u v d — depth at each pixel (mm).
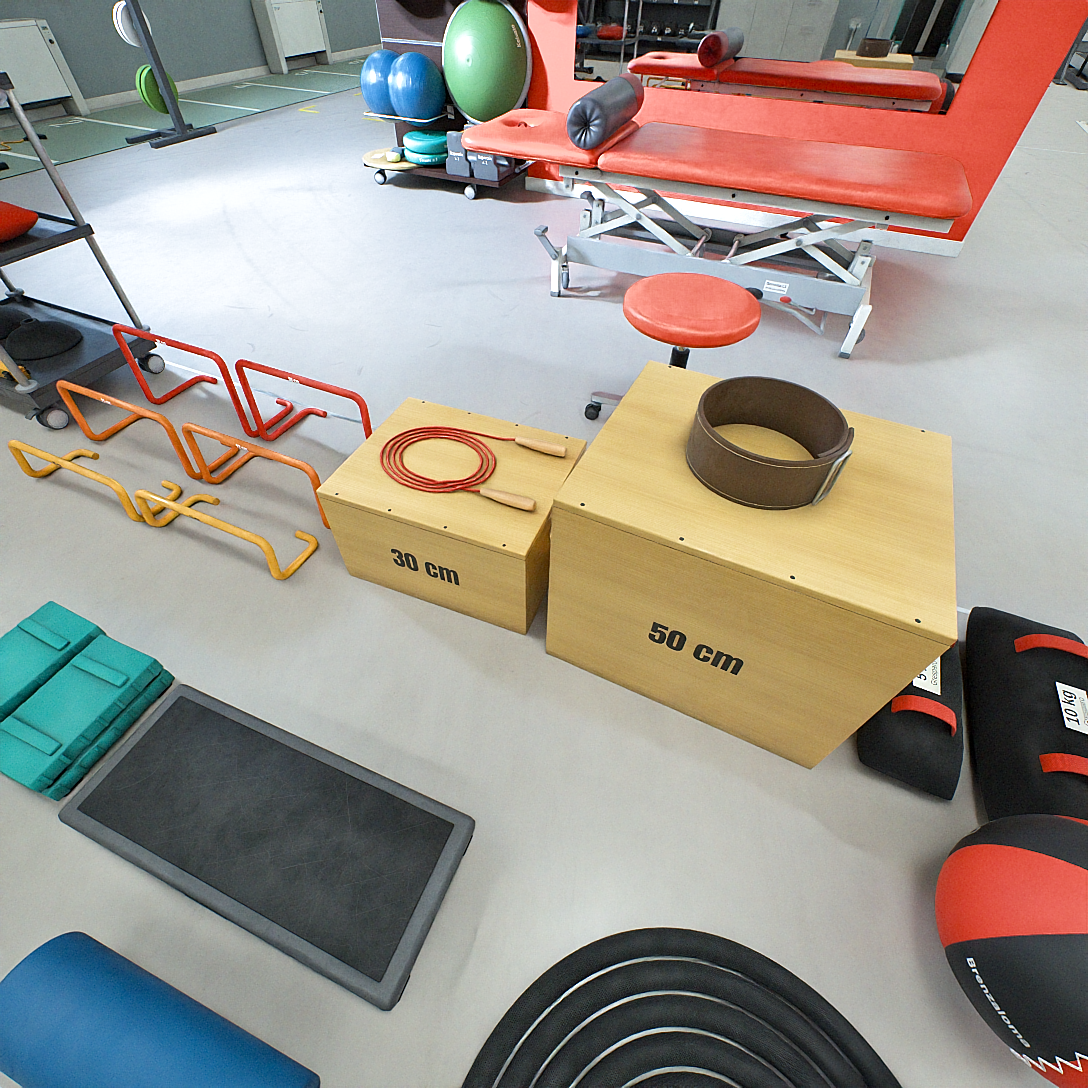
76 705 1056
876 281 2687
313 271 2670
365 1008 839
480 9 2939
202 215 3174
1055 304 2542
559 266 2419
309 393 1960
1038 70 2367
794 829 1018
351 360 2116
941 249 2909
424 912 843
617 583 961
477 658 1250
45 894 932
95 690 1077
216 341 2200
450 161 3306
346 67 6757
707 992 837
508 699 1183
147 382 1993
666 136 2193
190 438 1491
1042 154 4401
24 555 1435
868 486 917
